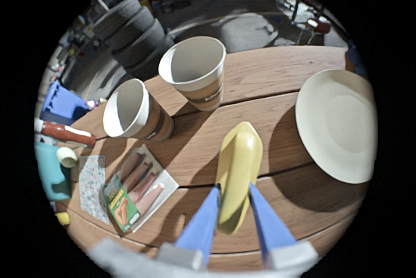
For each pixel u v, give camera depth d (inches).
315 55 8.10
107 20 23.54
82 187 10.79
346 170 4.87
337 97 6.51
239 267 5.41
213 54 6.28
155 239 7.32
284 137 7.31
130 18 28.92
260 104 8.30
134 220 6.89
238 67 9.58
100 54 96.70
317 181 5.90
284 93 8.35
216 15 59.43
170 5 73.49
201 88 5.60
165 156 8.99
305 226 5.23
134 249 7.32
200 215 3.08
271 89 8.38
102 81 71.02
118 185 7.97
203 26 57.80
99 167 10.61
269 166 7.11
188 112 9.64
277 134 7.49
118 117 6.84
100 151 11.20
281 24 46.17
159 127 7.29
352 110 5.85
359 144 5.11
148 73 50.16
